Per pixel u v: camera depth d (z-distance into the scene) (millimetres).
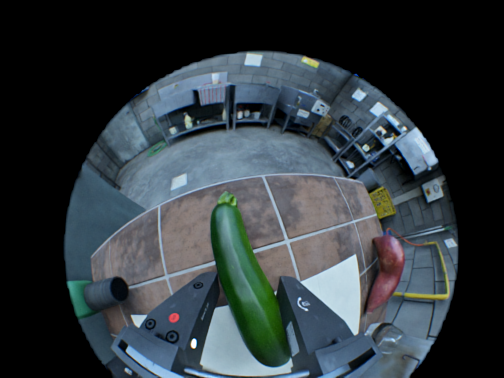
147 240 105
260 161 1049
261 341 71
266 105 888
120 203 242
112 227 200
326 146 1418
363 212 186
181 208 120
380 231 198
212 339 105
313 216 152
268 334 73
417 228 494
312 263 142
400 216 768
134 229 100
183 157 894
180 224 118
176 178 857
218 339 107
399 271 100
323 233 152
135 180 725
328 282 142
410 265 318
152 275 102
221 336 108
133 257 96
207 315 64
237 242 92
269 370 109
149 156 784
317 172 1191
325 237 152
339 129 876
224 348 106
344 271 150
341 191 179
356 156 1087
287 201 147
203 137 977
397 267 102
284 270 134
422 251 263
